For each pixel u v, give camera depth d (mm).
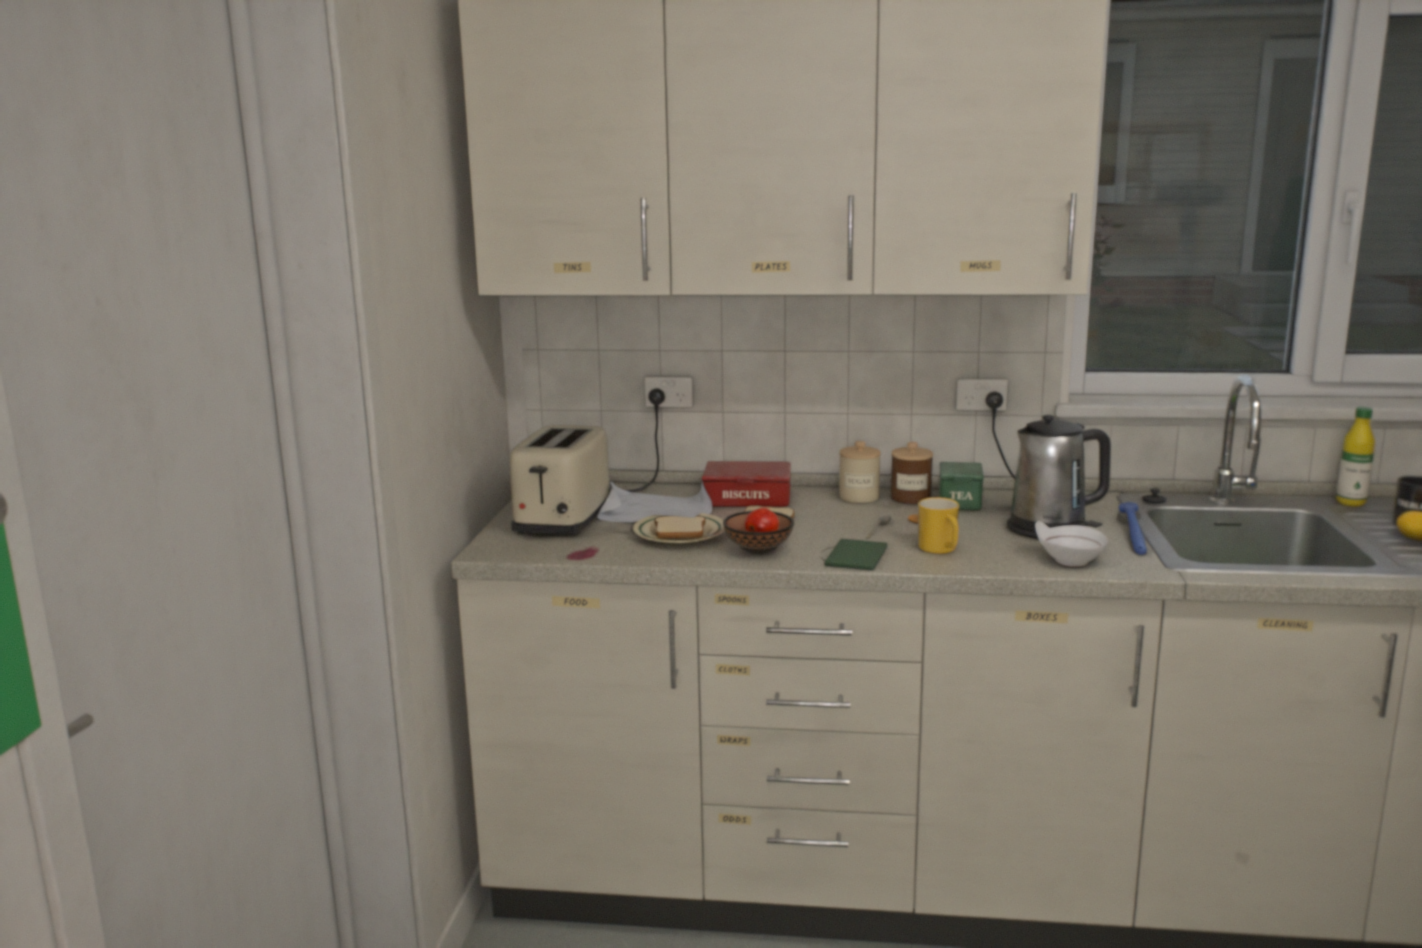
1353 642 2229
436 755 2468
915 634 2331
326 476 2117
